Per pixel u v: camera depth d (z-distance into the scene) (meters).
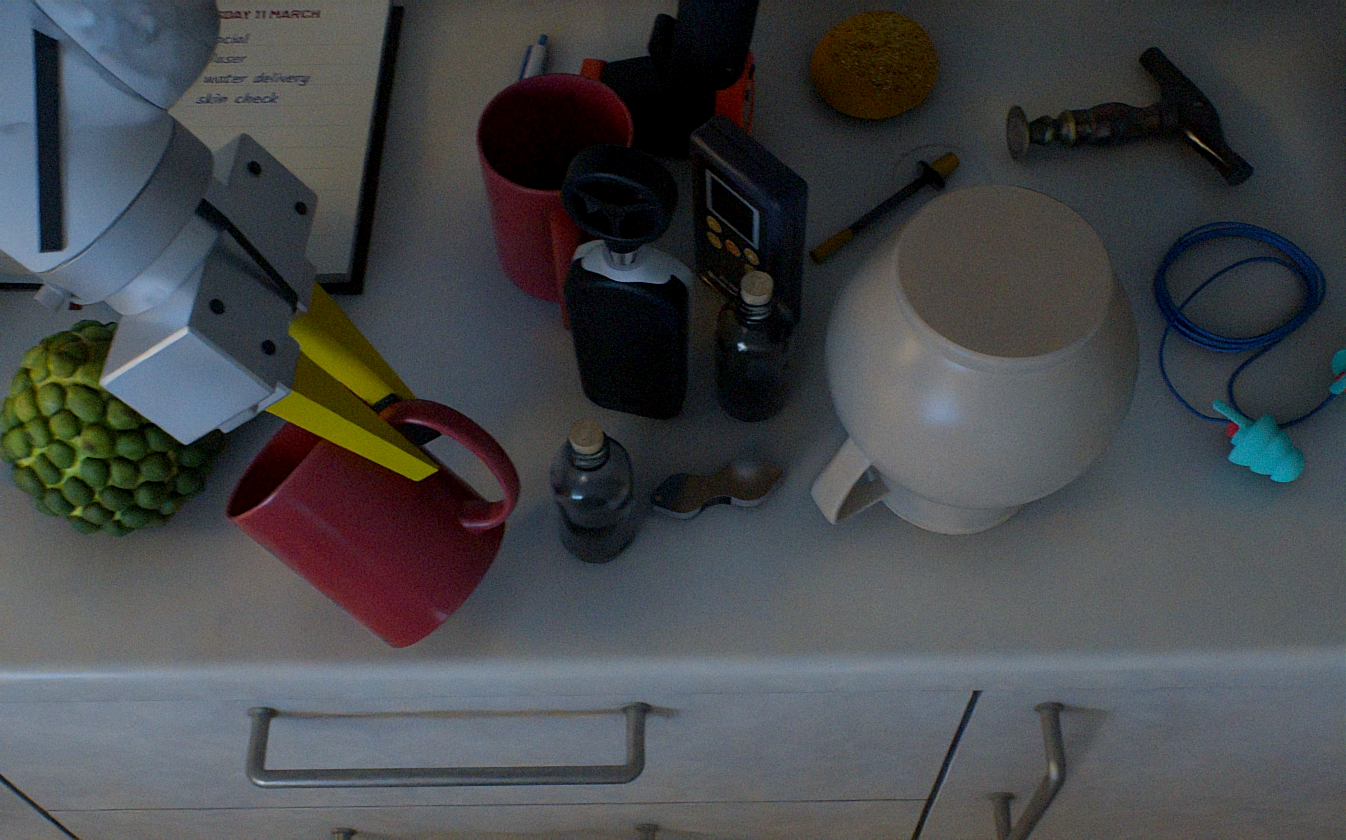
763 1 0.987
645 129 0.900
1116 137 0.910
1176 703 0.852
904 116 0.938
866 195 0.908
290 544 0.683
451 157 0.924
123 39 0.533
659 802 1.001
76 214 0.553
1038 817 0.888
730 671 0.766
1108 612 0.775
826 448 0.823
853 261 0.884
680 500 0.795
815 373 0.847
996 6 0.984
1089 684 0.784
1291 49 0.964
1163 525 0.799
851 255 0.886
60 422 0.723
